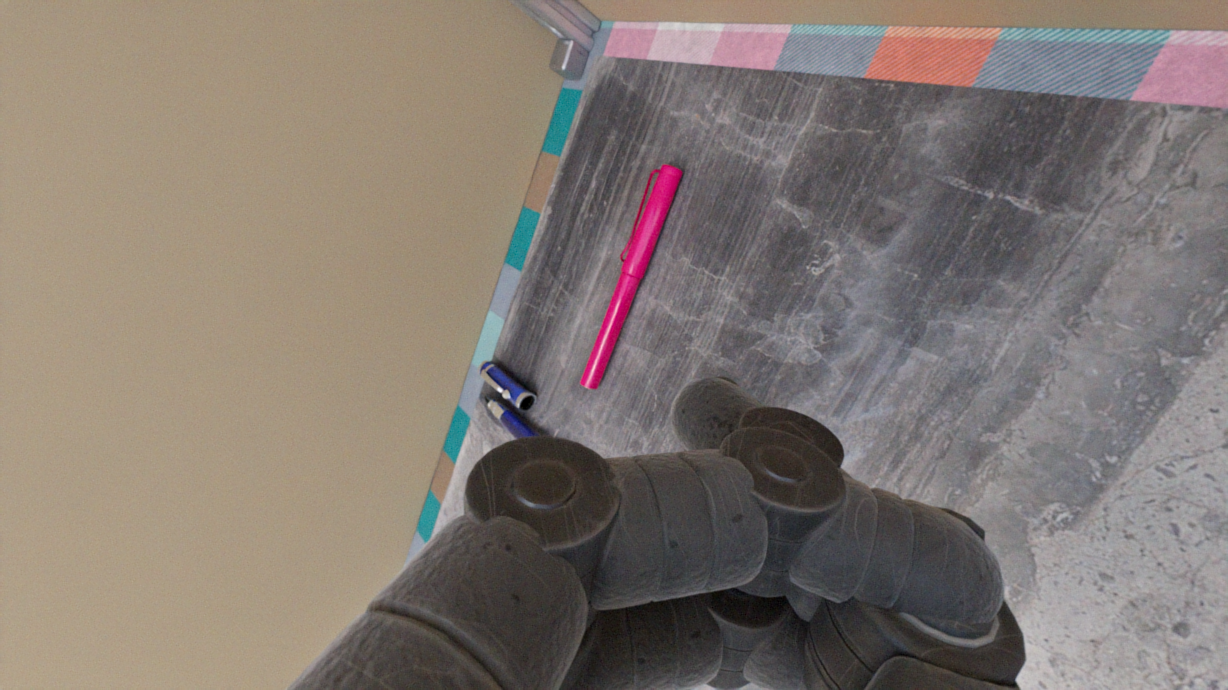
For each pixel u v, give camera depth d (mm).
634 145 302
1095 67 166
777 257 237
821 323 221
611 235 311
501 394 379
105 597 302
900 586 73
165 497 299
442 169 322
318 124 266
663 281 281
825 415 217
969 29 191
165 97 224
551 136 358
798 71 236
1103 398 160
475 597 54
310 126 264
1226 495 142
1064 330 167
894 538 74
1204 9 144
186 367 276
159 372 269
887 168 207
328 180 281
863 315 210
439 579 56
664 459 81
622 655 84
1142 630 151
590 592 71
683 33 283
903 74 206
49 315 230
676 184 272
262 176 260
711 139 266
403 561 463
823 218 223
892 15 202
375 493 405
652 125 294
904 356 198
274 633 400
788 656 89
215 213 254
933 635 71
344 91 268
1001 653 70
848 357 213
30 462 250
